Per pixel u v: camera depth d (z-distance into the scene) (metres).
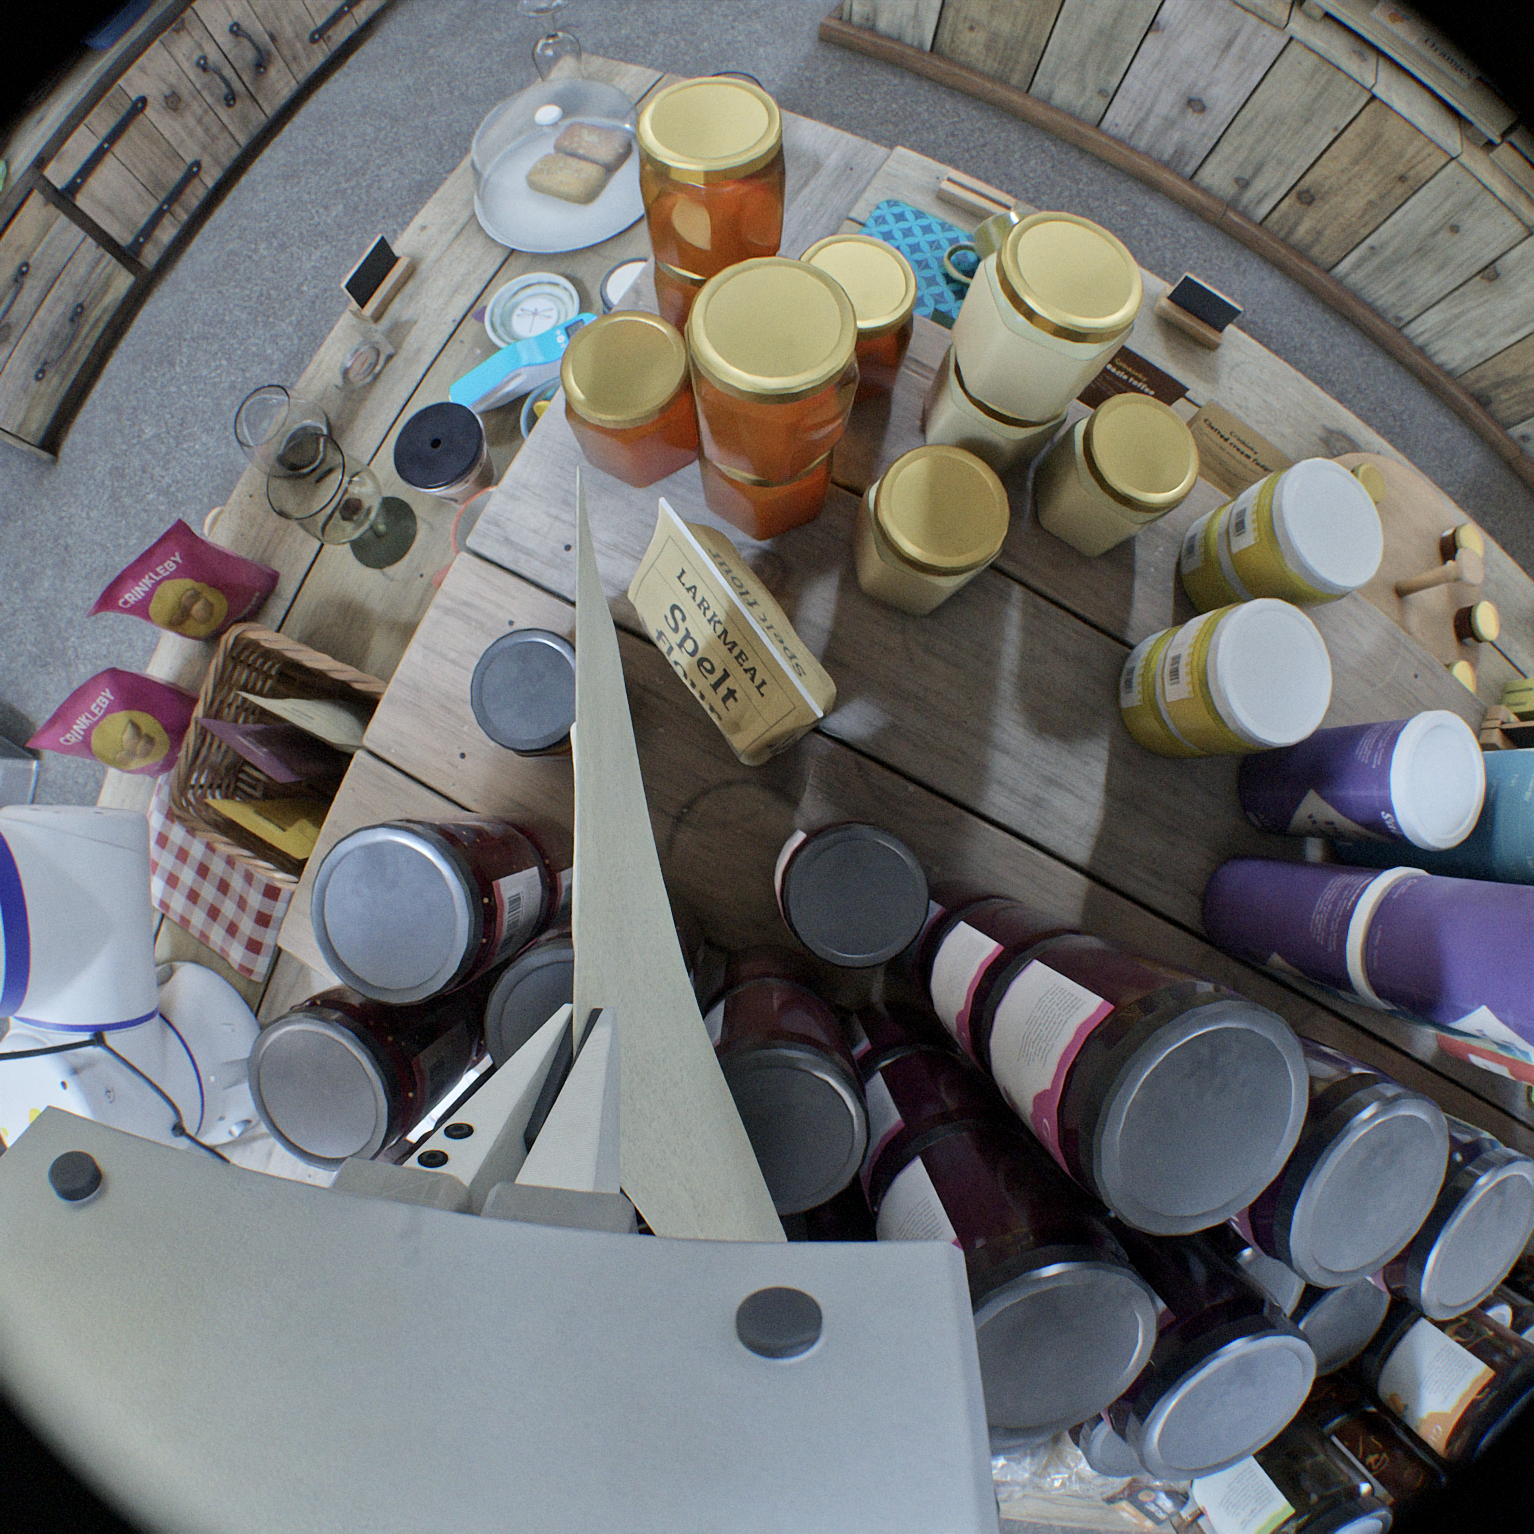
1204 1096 0.194
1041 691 0.517
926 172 0.811
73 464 1.429
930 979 0.398
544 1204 0.082
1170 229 1.482
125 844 0.590
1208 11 0.962
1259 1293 0.217
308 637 0.802
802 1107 0.297
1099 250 0.327
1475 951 0.258
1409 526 0.774
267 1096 0.294
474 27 1.477
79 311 1.231
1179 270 1.479
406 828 0.299
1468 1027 0.266
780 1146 0.297
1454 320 1.270
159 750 0.724
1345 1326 0.297
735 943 0.509
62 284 1.142
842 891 0.406
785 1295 0.056
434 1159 0.092
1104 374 0.696
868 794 0.513
